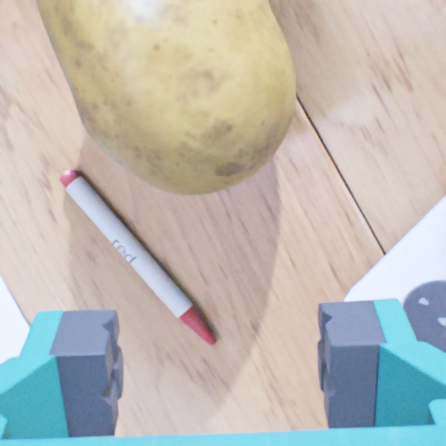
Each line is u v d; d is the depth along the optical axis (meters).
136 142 0.218
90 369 0.129
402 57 0.250
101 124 0.220
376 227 0.273
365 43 0.253
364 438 0.093
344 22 0.253
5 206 0.339
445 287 0.257
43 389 0.126
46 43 0.302
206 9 0.209
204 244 0.304
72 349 0.129
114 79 0.207
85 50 0.210
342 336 0.130
